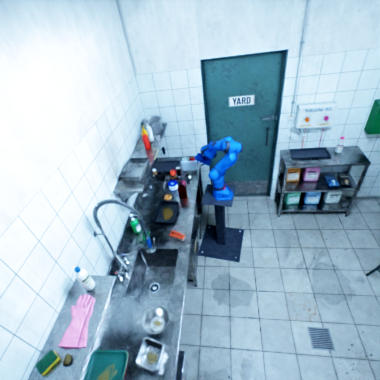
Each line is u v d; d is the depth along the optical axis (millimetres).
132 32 2570
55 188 1492
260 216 3631
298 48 2497
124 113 2528
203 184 3813
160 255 2419
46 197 1416
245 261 3112
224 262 3142
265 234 3380
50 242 1439
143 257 2465
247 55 2685
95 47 1995
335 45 2445
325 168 3381
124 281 2136
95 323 1416
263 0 2280
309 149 3172
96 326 1403
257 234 3397
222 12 2374
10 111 1195
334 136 3065
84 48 1838
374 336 2337
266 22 2386
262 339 2443
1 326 1119
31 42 1336
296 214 3569
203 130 3213
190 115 3097
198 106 3010
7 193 1167
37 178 1353
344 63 2538
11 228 1184
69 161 1630
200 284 2963
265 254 3148
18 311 1211
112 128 2254
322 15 2303
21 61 1267
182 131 3256
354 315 2493
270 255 3128
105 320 1905
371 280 2729
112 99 2269
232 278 2965
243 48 2552
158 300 1968
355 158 2924
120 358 1682
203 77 2849
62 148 1564
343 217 3417
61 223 1537
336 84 2676
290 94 2797
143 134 2588
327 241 3169
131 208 1654
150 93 2971
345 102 2787
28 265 1278
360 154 2967
